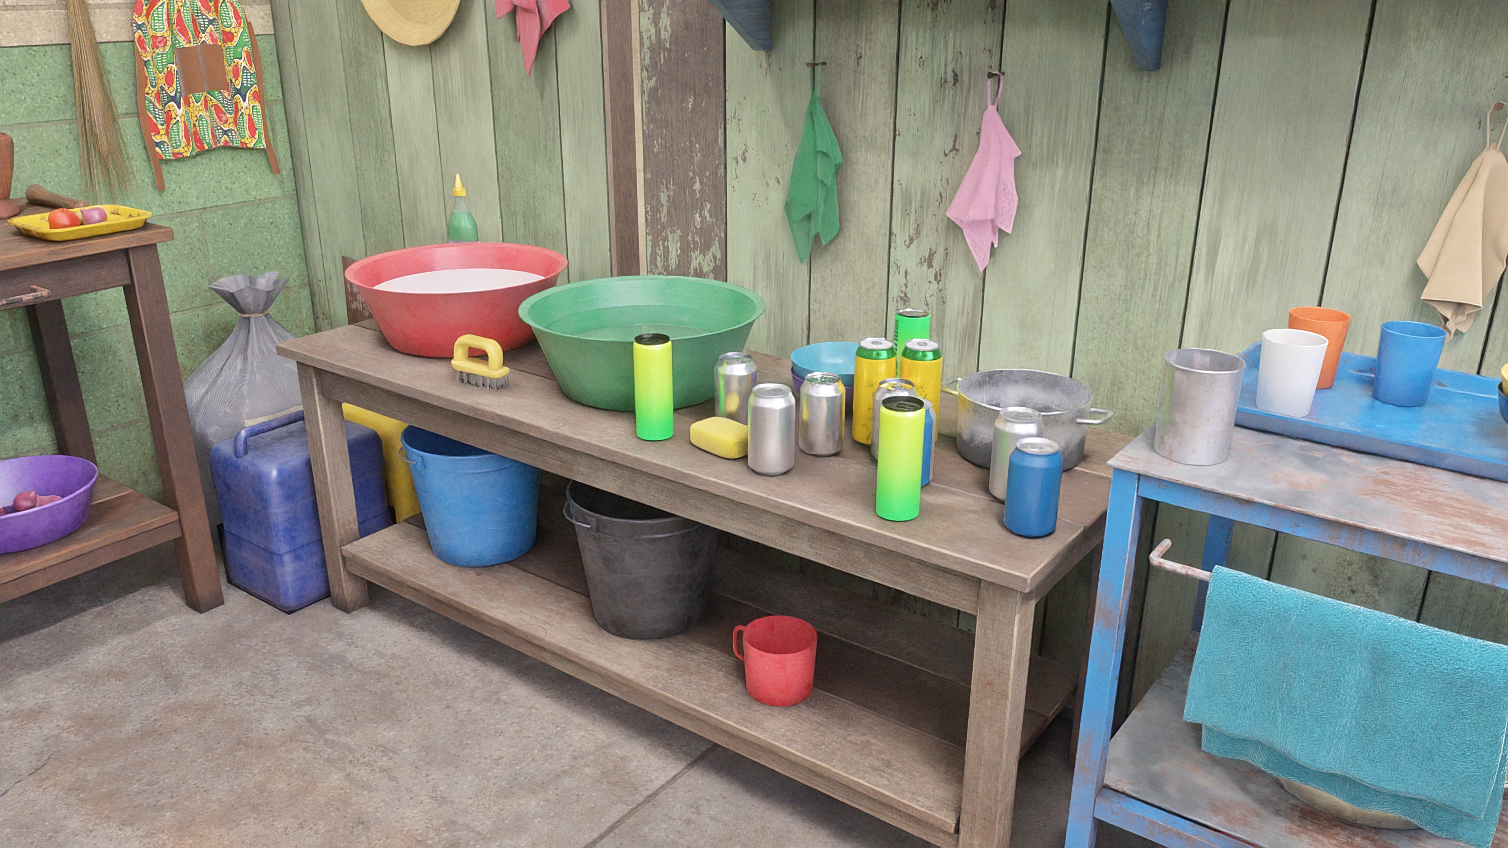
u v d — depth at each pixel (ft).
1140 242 5.739
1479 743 3.556
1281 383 4.594
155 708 6.933
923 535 4.865
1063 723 6.839
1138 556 5.985
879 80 6.327
